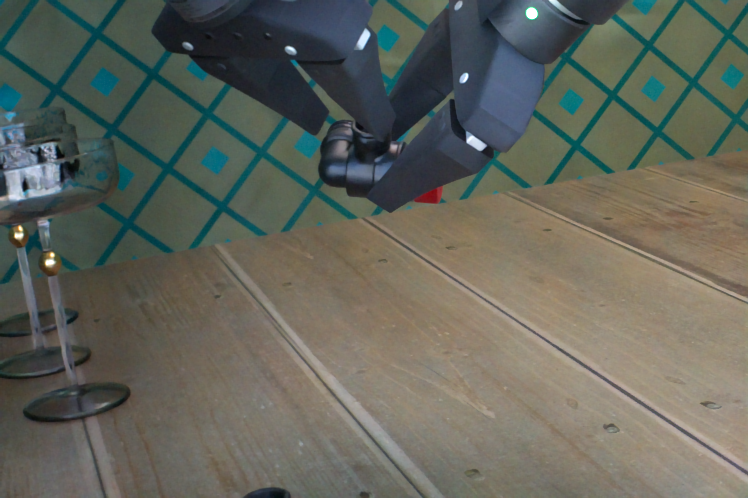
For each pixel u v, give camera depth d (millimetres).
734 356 981
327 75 778
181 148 1449
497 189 1573
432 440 887
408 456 865
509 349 1045
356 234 1453
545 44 826
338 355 1072
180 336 1163
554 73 1573
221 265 1386
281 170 1489
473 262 1296
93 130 1415
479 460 849
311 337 1123
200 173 1460
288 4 745
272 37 754
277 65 831
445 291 1213
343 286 1262
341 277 1293
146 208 1447
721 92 1645
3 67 1374
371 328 1130
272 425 940
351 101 799
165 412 985
